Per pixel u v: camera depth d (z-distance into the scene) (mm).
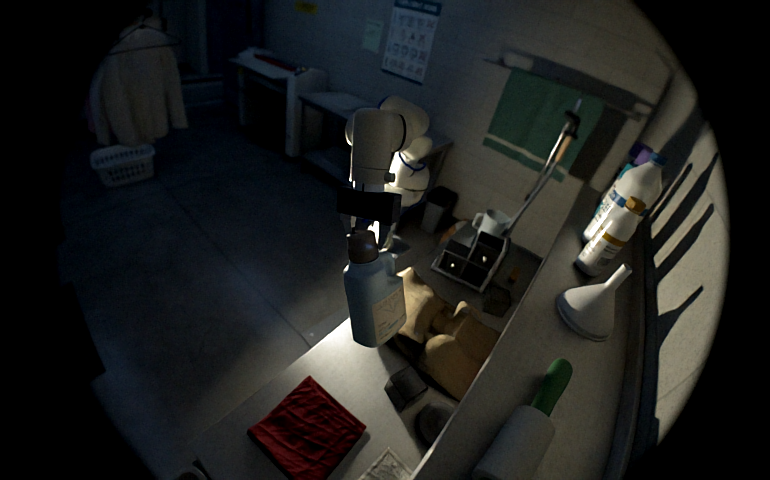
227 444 620
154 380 1419
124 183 2572
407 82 2779
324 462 635
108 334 1520
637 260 701
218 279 2028
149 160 2630
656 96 1663
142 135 1722
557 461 323
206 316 1791
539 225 2532
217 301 1893
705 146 611
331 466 632
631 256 754
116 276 1829
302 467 614
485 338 1010
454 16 2267
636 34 1581
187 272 2009
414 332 901
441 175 2952
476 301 1146
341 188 588
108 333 1524
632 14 1535
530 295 550
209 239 2298
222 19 3926
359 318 606
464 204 2918
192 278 1981
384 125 514
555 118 1865
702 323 329
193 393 1430
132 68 1458
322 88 3271
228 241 2328
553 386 366
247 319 1846
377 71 2932
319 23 3127
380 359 879
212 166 3120
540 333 482
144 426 1231
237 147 3557
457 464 307
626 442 318
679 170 763
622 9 1562
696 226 498
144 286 1834
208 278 2014
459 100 2541
